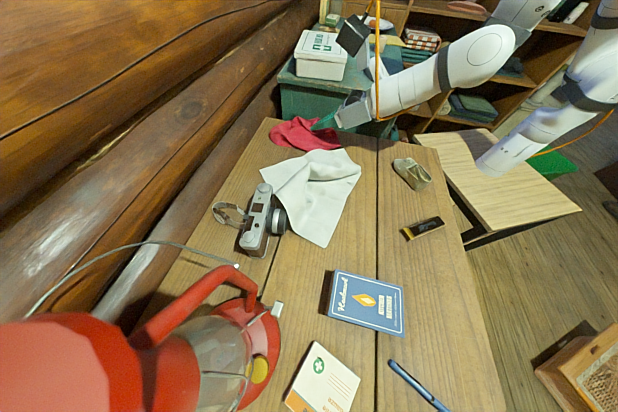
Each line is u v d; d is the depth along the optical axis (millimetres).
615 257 1321
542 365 931
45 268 188
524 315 1074
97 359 53
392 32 901
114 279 293
